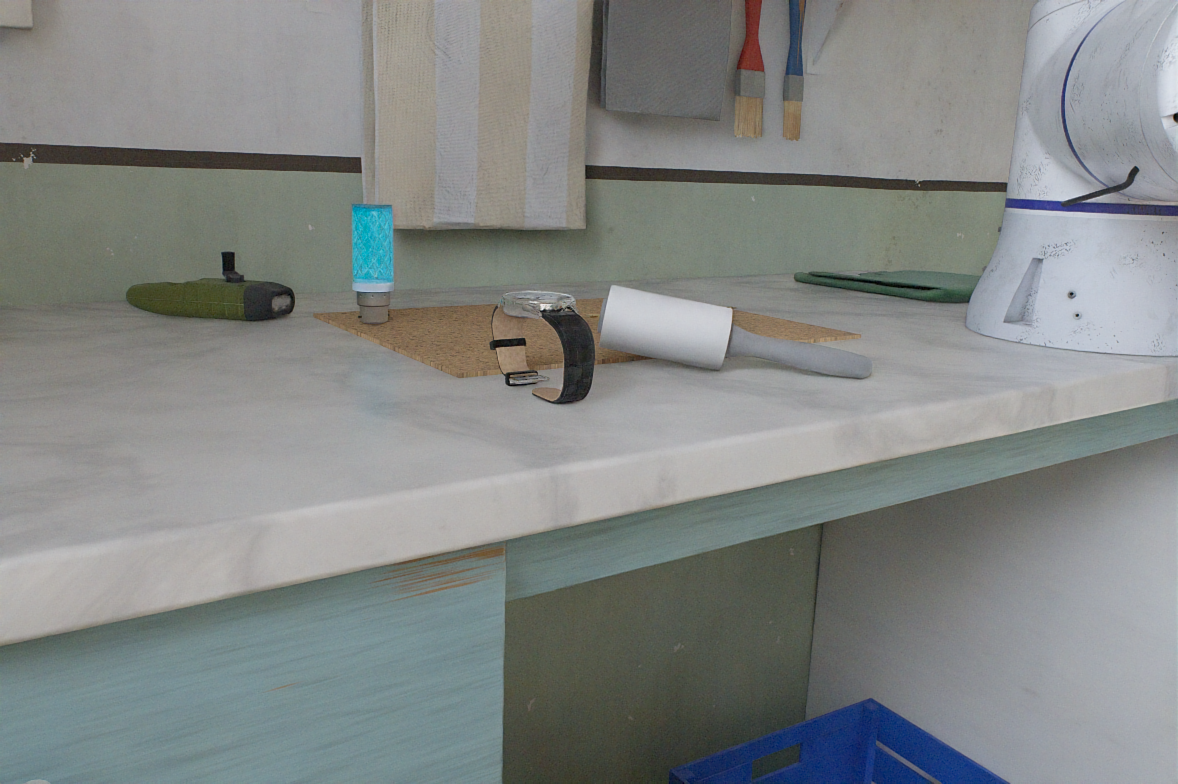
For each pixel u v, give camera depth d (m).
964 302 1.087
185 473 0.402
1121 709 1.139
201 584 0.348
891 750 1.432
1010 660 1.254
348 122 0.960
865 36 1.343
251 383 0.568
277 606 0.388
